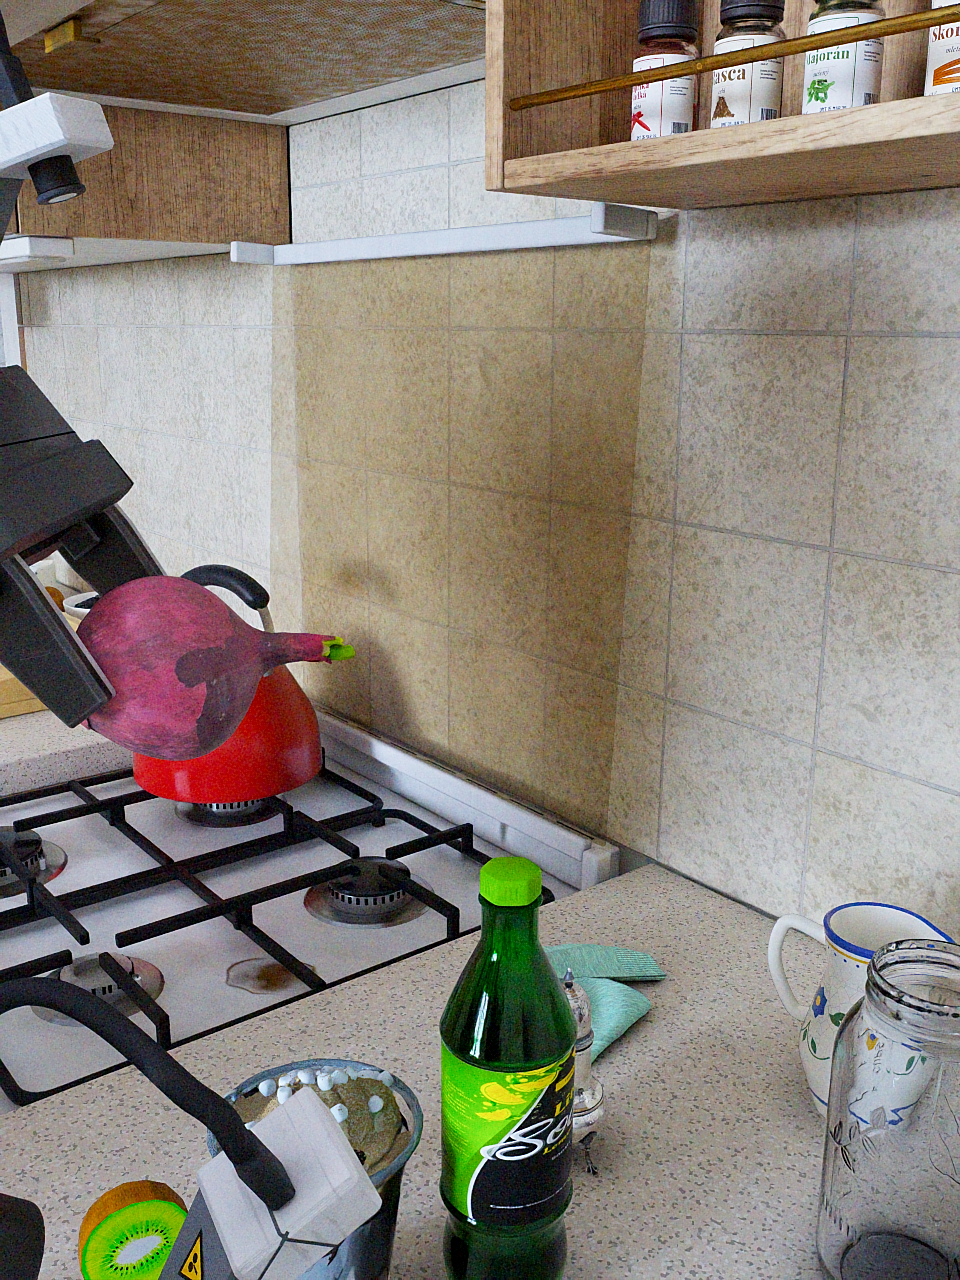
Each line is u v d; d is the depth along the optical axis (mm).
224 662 435
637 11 822
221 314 1532
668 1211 637
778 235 854
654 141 676
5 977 870
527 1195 533
